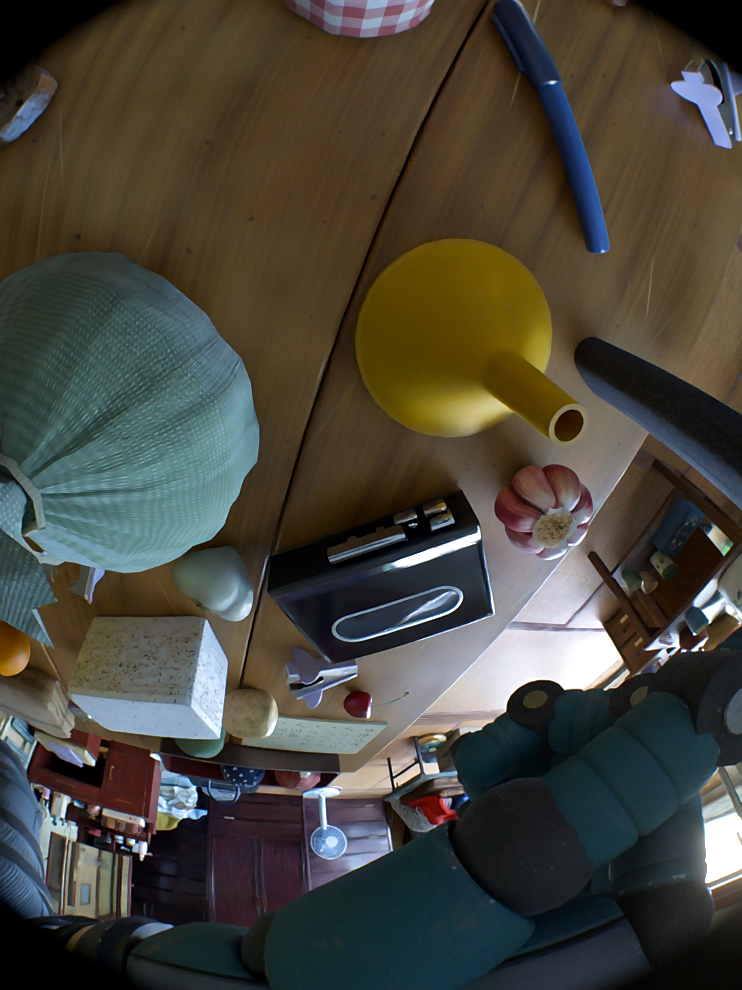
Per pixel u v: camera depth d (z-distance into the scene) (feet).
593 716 0.205
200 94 0.283
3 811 0.264
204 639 0.760
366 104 0.330
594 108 0.323
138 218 0.370
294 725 1.160
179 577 0.595
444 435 0.596
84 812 4.167
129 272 0.327
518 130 0.357
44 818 3.553
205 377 0.352
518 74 0.299
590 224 0.412
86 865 3.515
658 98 0.288
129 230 0.376
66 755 4.341
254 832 8.132
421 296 0.426
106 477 0.282
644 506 4.139
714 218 0.415
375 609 0.693
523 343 0.397
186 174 0.351
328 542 0.690
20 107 0.167
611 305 0.520
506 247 0.462
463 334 0.399
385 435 0.612
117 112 0.265
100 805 4.184
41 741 4.048
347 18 0.205
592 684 7.282
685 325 0.545
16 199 0.287
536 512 0.596
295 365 0.531
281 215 0.409
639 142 0.349
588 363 0.531
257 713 0.903
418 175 0.396
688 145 0.335
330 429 0.594
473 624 0.943
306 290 0.473
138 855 6.016
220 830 7.790
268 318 0.487
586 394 0.611
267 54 0.263
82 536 0.300
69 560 0.337
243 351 0.507
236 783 1.230
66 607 0.751
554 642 5.628
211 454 0.362
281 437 0.591
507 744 0.225
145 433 0.293
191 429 0.330
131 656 0.684
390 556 0.621
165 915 4.780
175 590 0.750
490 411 0.469
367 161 0.380
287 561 0.684
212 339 0.419
